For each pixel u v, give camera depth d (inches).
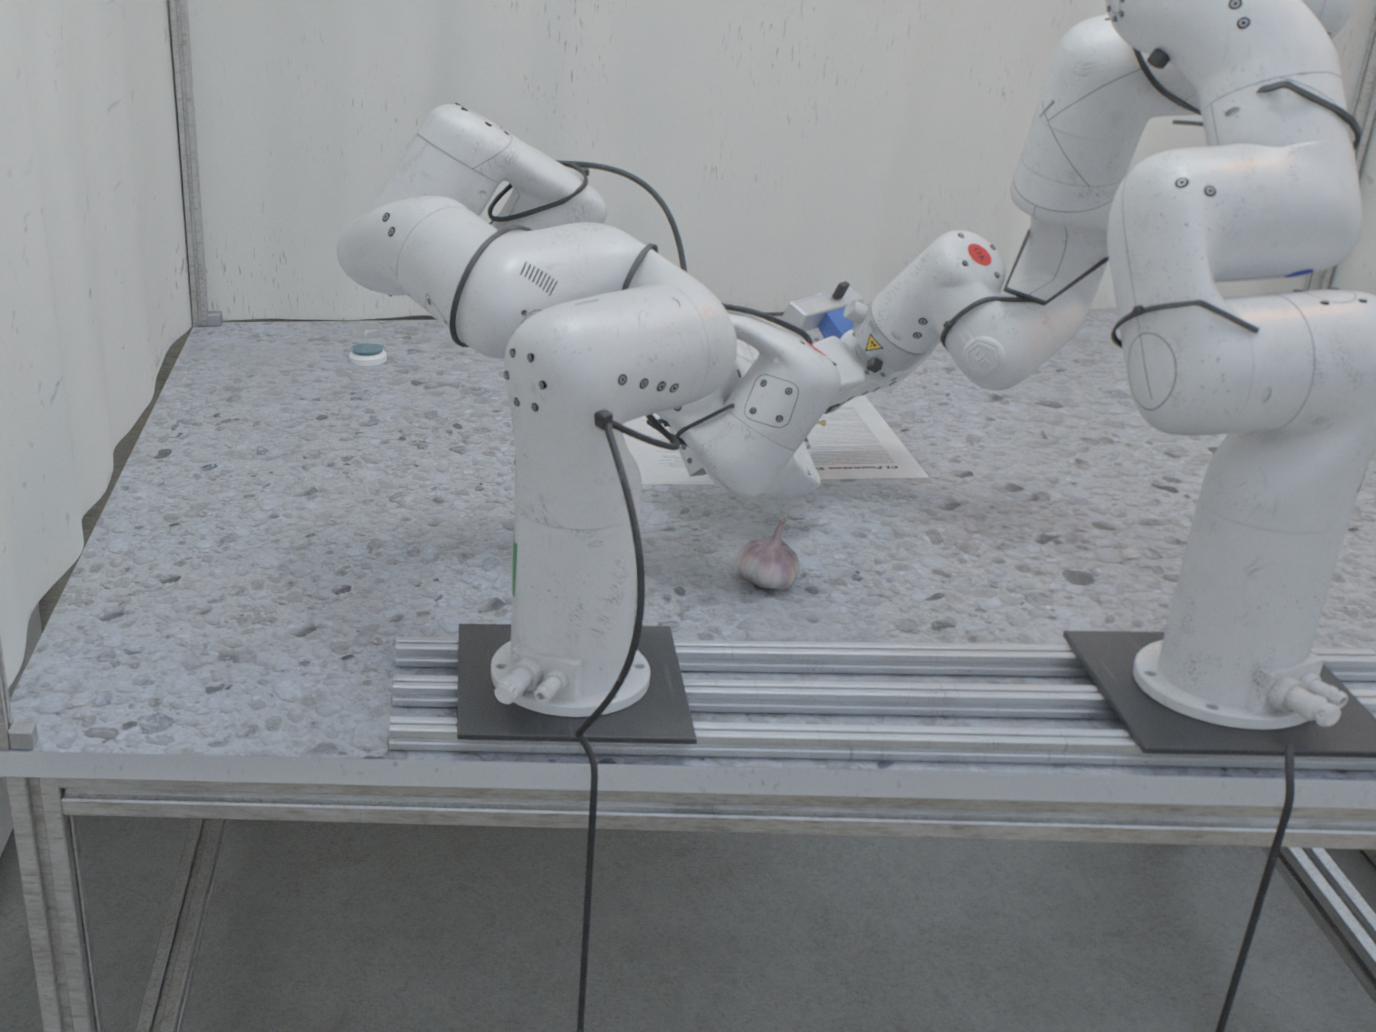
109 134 68.98
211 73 82.84
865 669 51.68
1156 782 46.09
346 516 64.73
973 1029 81.82
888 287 59.65
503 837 98.38
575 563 46.61
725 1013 83.71
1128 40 46.75
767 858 95.28
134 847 99.26
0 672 49.32
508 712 48.79
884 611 55.50
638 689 48.89
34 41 57.33
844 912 90.52
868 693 49.24
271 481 68.32
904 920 89.67
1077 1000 83.34
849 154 81.13
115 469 101.17
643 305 44.90
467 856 96.84
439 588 58.65
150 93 78.89
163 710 51.84
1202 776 45.86
